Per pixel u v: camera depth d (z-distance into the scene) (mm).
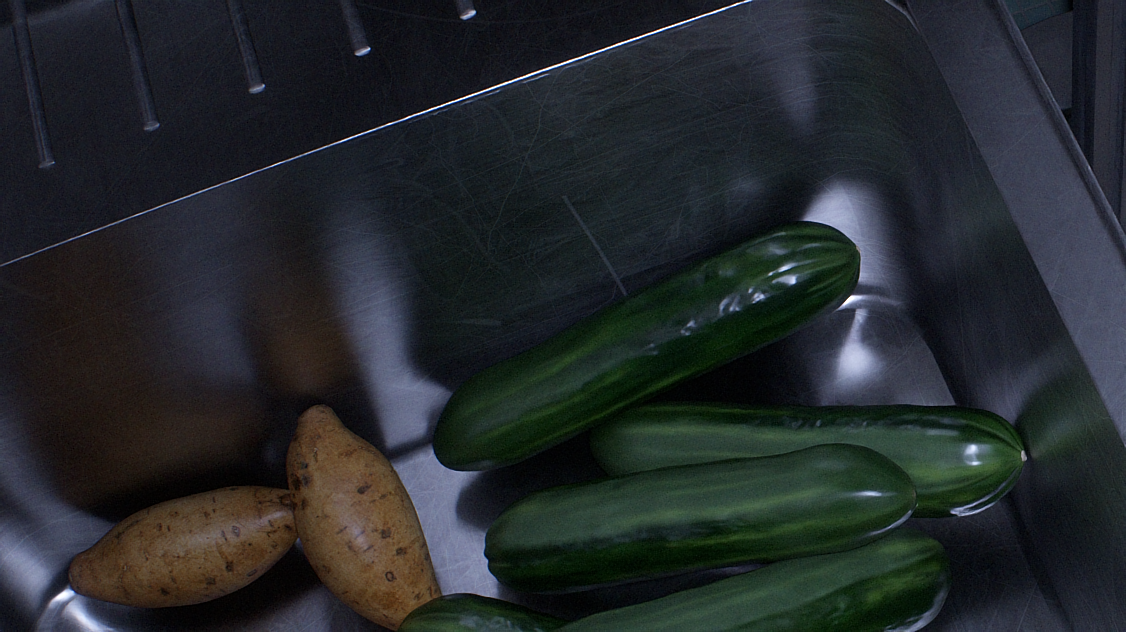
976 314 961
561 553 964
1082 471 866
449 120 860
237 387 944
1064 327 809
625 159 927
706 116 926
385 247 908
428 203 897
